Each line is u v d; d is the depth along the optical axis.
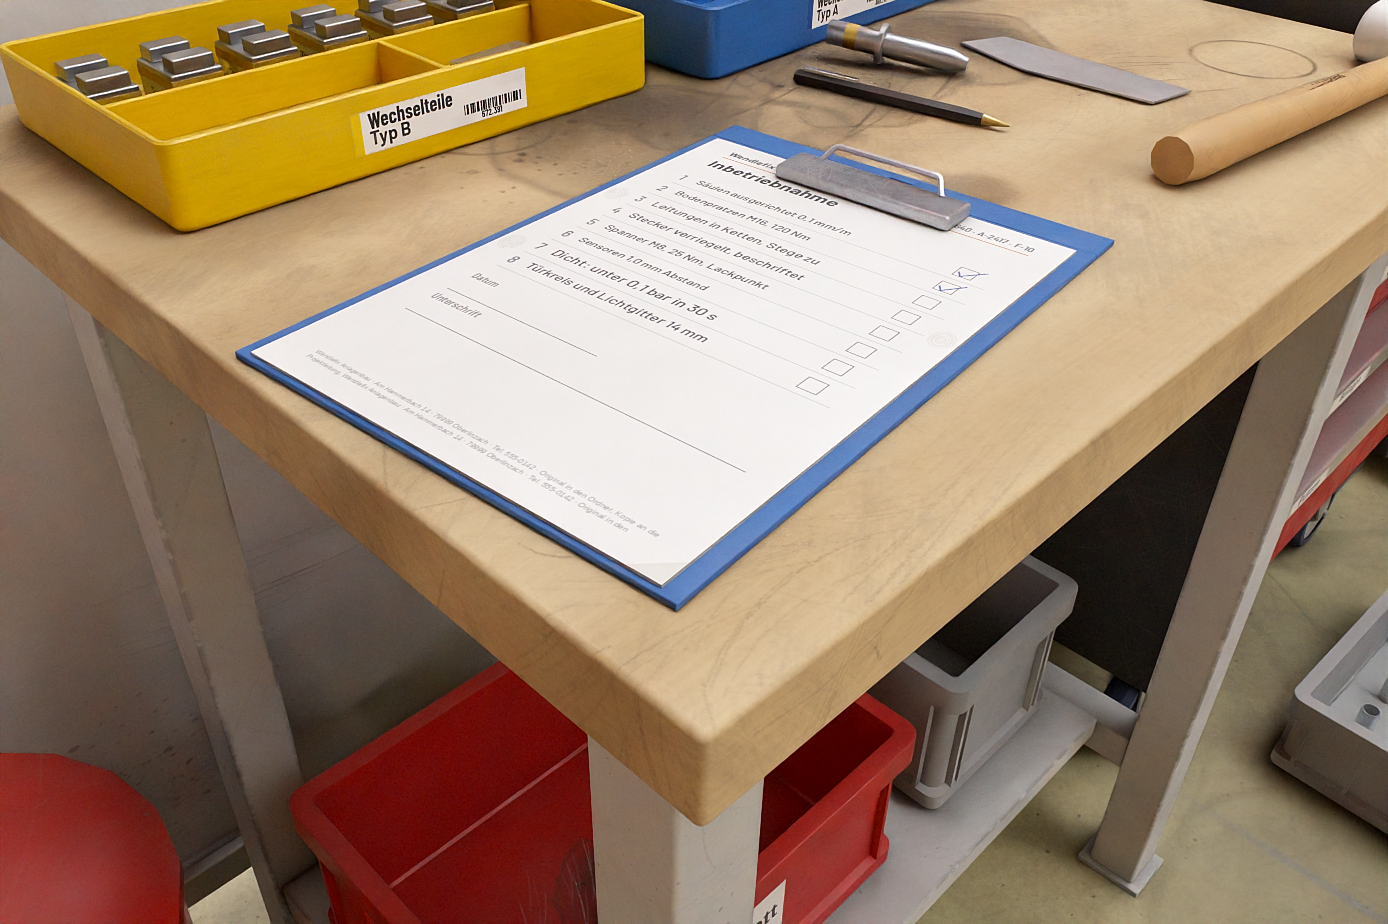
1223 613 1.039
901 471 0.418
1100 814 1.343
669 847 0.441
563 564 0.375
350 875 0.841
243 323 0.493
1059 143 0.672
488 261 0.532
